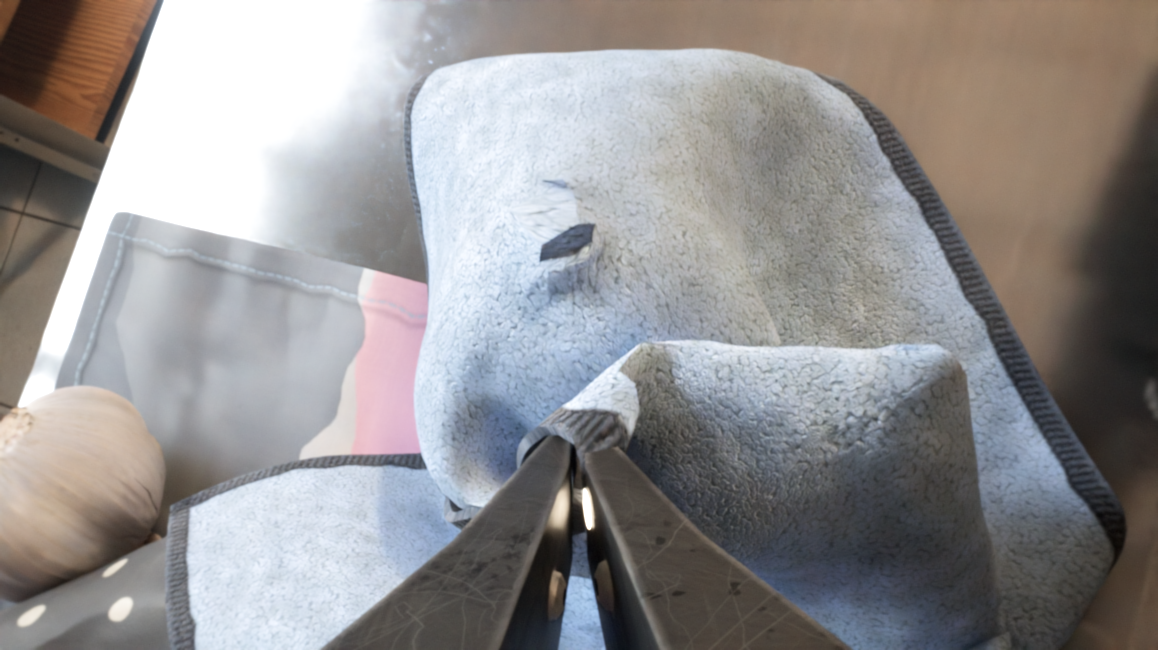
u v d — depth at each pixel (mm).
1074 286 181
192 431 246
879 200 195
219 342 249
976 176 191
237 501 201
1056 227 184
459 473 163
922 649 160
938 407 139
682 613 87
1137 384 174
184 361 252
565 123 168
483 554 100
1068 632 161
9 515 202
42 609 197
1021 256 185
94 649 185
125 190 274
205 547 190
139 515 218
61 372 267
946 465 140
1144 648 165
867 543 143
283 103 259
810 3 211
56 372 269
